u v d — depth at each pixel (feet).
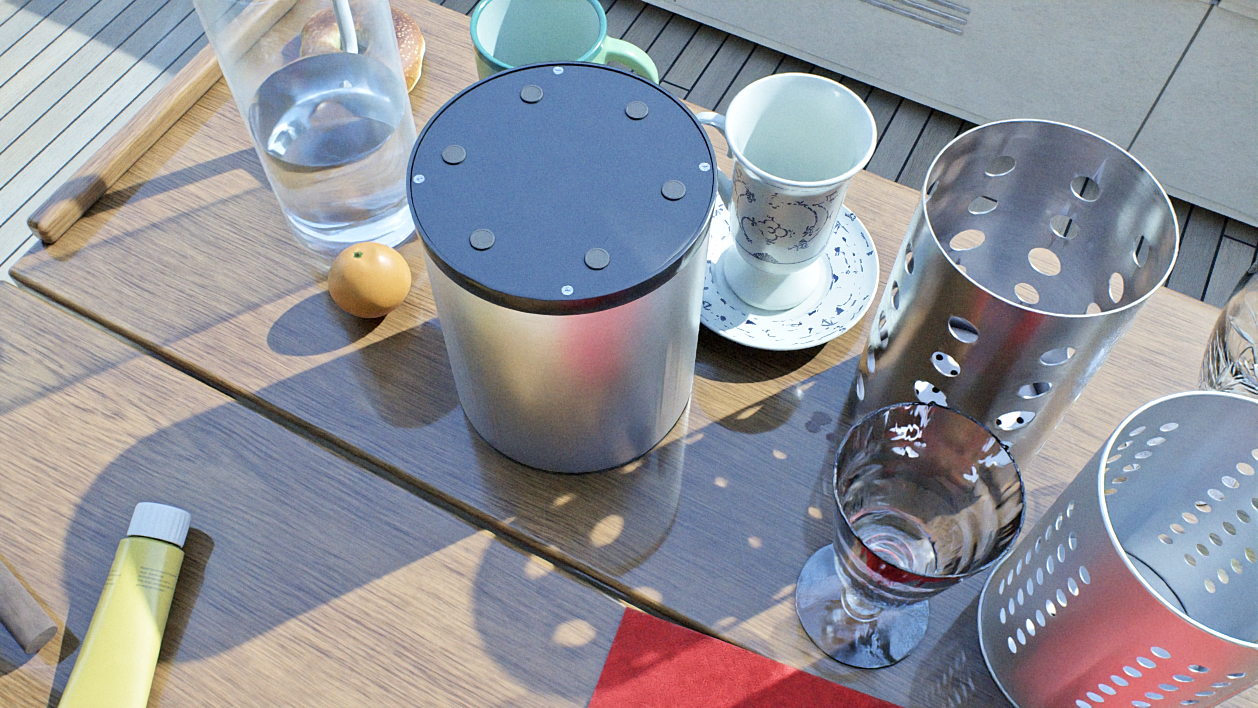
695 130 1.846
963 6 5.180
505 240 1.721
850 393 2.269
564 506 2.159
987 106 5.563
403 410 2.268
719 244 2.462
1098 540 1.542
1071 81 5.212
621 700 1.958
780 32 5.842
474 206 1.756
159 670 1.993
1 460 2.207
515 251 1.710
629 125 1.851
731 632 2.030
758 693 1.965
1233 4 4.511
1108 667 1.657
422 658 2.005
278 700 1.966
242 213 2.534
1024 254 2.091
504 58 2.548
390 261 2.283
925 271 1.746
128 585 1.971
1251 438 1.690
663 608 2.056
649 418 2.098
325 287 2.428
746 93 2.088
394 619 2.042
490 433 2.164
